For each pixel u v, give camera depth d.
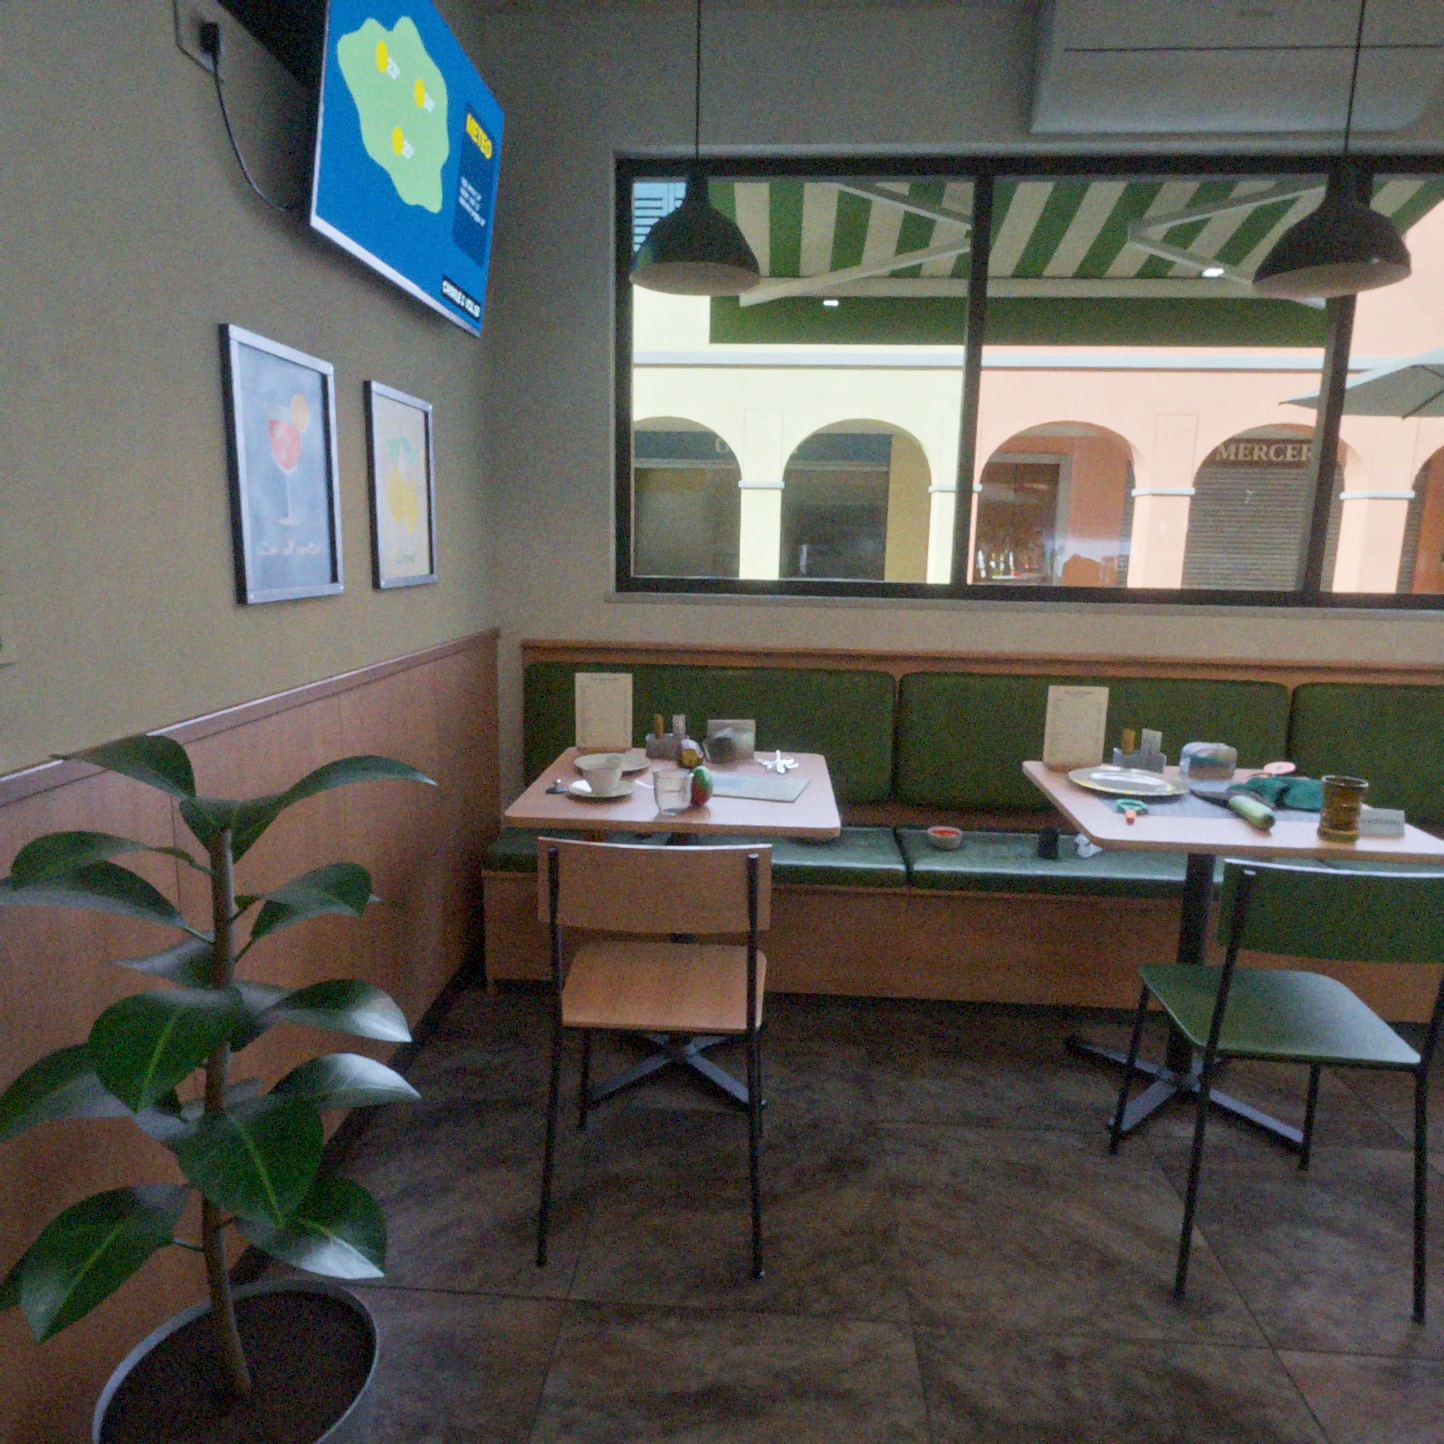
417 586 2.438
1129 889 2.612
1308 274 1.941
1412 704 2.935
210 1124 1.038
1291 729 2.985
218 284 1.547
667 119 2.828
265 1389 1.197
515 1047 2.557
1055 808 3.036
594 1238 1.864
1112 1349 1.629
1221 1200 2.008
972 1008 2.786
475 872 2.968
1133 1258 1.839
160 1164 1.456
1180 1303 1.731
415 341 2.375
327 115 1.657
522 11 2.792
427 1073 2.426
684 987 1.922
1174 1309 1.718
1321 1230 1.925
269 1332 1.284
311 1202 1.129
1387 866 2.720
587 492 3.035
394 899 2.333
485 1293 1.724
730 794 2.197
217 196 1.537
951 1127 2.243
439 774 2.621
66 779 1.221
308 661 1.882
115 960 1.162
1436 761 2.942
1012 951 2.702
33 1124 0.960
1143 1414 1.508
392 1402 1.503
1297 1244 1.885
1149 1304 1.728
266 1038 1.754
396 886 2.343
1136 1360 1.608
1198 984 1.979
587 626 3.111
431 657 2.498
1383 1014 2.664
